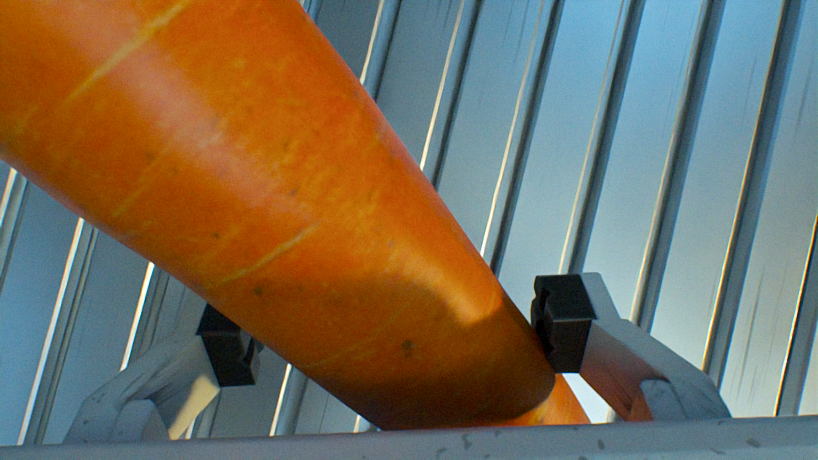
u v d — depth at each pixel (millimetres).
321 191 89
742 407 264
